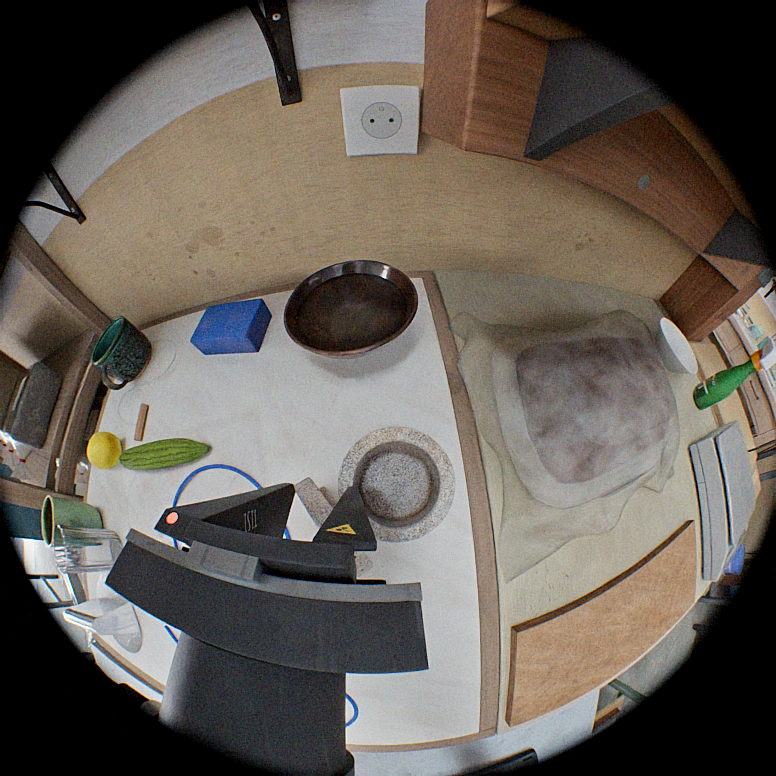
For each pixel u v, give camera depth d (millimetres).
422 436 179
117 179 104
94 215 120
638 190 89
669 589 96
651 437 169
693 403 233
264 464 225
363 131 160
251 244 278
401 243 315
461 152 188
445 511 153
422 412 250
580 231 266
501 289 341
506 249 322
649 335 309
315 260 328
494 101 67
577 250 302
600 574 149
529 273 365
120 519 173
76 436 207
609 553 159
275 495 116
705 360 266
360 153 184
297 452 232
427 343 291
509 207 252
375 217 273
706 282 204
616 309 336
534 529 188
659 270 290
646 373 161
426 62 86
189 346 305
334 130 160
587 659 87
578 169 95
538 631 122
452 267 360
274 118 132
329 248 312
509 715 70
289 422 247
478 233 298
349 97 123
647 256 269
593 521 181
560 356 220
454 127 98
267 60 68
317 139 166
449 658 129
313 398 260
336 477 221
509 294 336
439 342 295
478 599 162
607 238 264
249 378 274
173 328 329
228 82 76
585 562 160
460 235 303
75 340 279
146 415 249
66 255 131
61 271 143
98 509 170
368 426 244
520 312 318
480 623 148
